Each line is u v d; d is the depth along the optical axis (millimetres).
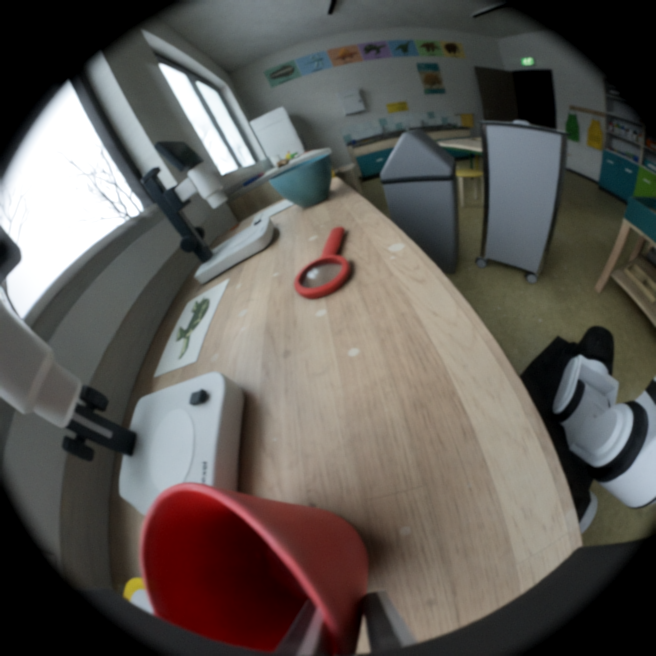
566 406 349
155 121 397
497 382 127
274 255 386
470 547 70
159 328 428
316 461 140
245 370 221
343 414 157
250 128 2003
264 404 186
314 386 181
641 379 332
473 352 148
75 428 95
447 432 122
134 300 339
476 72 1469
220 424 149
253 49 1055
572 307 740
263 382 202
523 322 836
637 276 419
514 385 120
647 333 376
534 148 428
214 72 977
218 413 154
